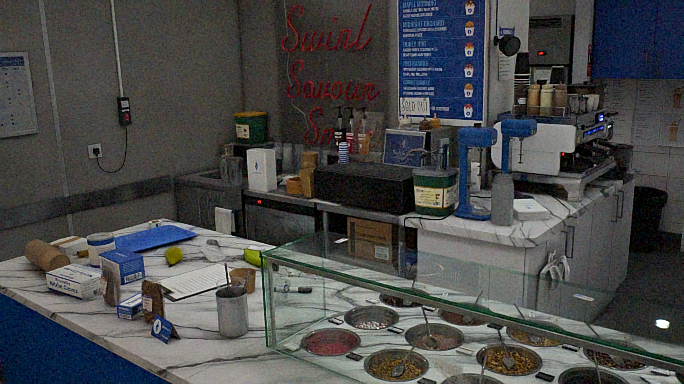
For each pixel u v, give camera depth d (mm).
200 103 4438
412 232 3517
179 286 2228
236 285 2040
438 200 3024
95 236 2468
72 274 2204
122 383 1924
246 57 4640
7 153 3430
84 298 2137
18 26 3388
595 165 3385
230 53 4595
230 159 4040
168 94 4216
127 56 3937
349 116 3933
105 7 3775
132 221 4121
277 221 3747
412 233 3518
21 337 2393
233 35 4596
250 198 3866
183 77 4295
